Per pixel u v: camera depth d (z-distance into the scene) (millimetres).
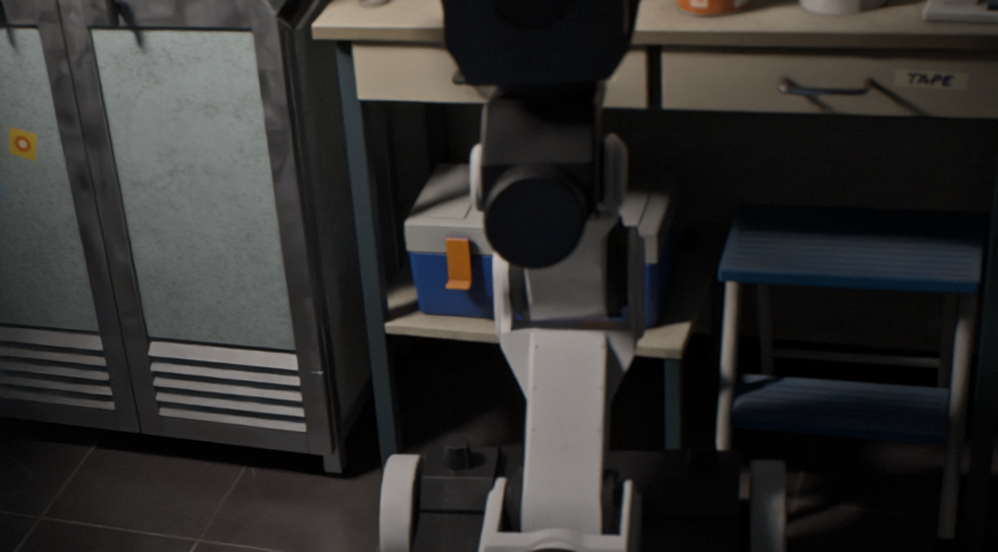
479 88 2691
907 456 3021
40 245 3213
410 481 2875
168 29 2860
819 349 3164
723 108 2552
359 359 3267
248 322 3114
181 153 2979
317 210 3004
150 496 3301
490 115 2192
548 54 2111
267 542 3135
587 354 2593
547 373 2603
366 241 2943
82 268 3202
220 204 3003
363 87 2770
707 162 3071
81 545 3220
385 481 2887
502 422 3295
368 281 2984
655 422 3215
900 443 3052
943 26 2372
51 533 3264
